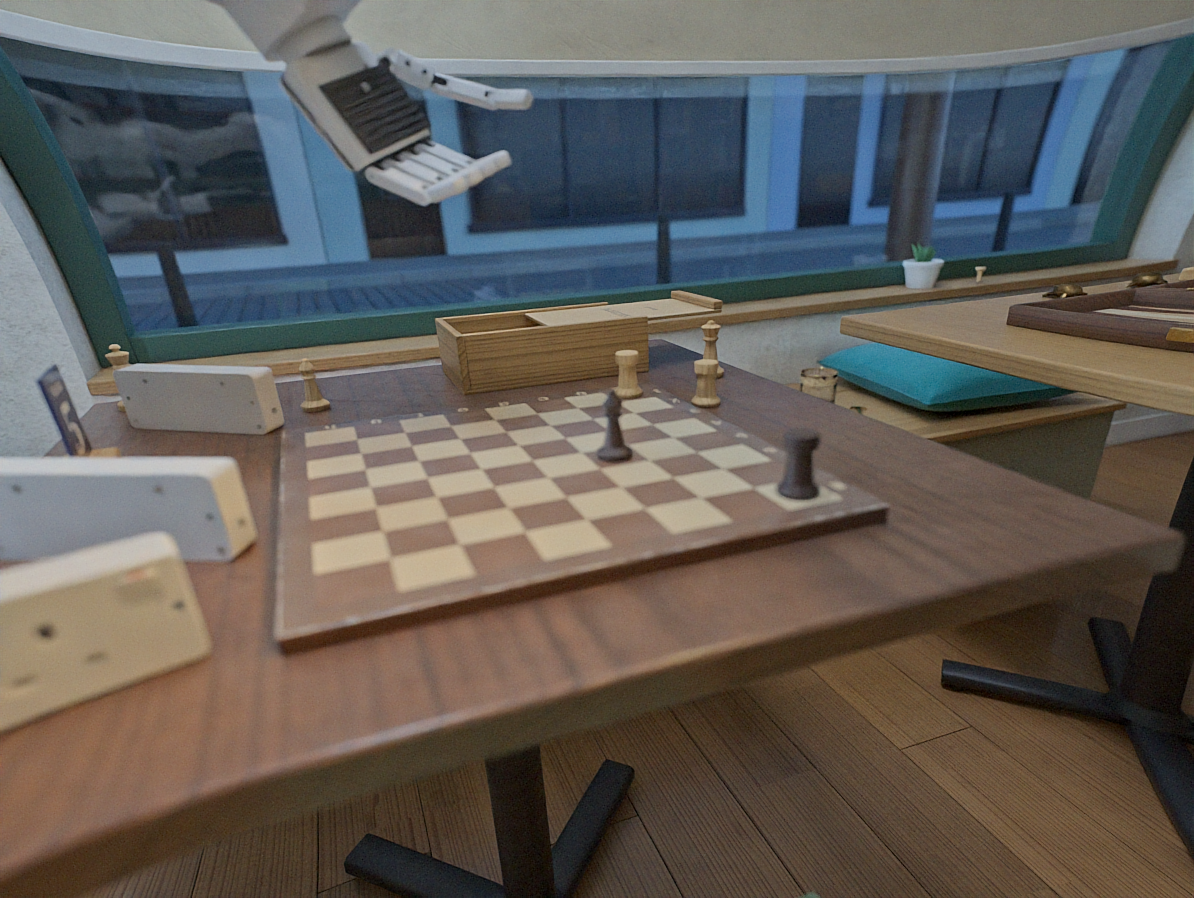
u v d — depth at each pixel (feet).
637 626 1.227
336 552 1.439
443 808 3.680
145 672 1.154
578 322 2.708
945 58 5.337
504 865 2.773
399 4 4.114
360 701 1.081
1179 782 3.612
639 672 1.122
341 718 1.048
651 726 4.158
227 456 2.127
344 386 2.839
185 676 1.158
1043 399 5.281
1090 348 2.892
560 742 4.070
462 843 3.484
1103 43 5.737
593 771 3.863
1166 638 3.719
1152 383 2.442
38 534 1.537
